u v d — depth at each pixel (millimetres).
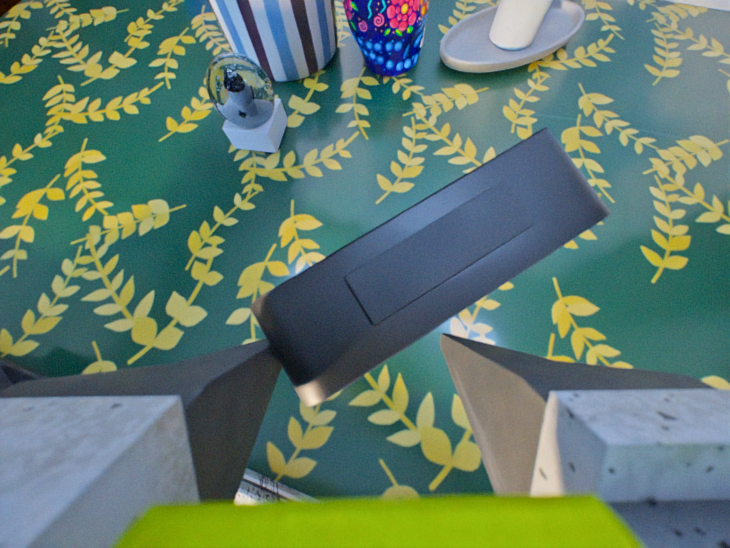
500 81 342
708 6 382
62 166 310
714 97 327
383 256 80
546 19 366
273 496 184
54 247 275
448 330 240
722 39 361
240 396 64
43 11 409
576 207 86
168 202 291
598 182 289
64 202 293
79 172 306
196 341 241
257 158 308
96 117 334
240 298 253
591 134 311
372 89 342
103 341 242
